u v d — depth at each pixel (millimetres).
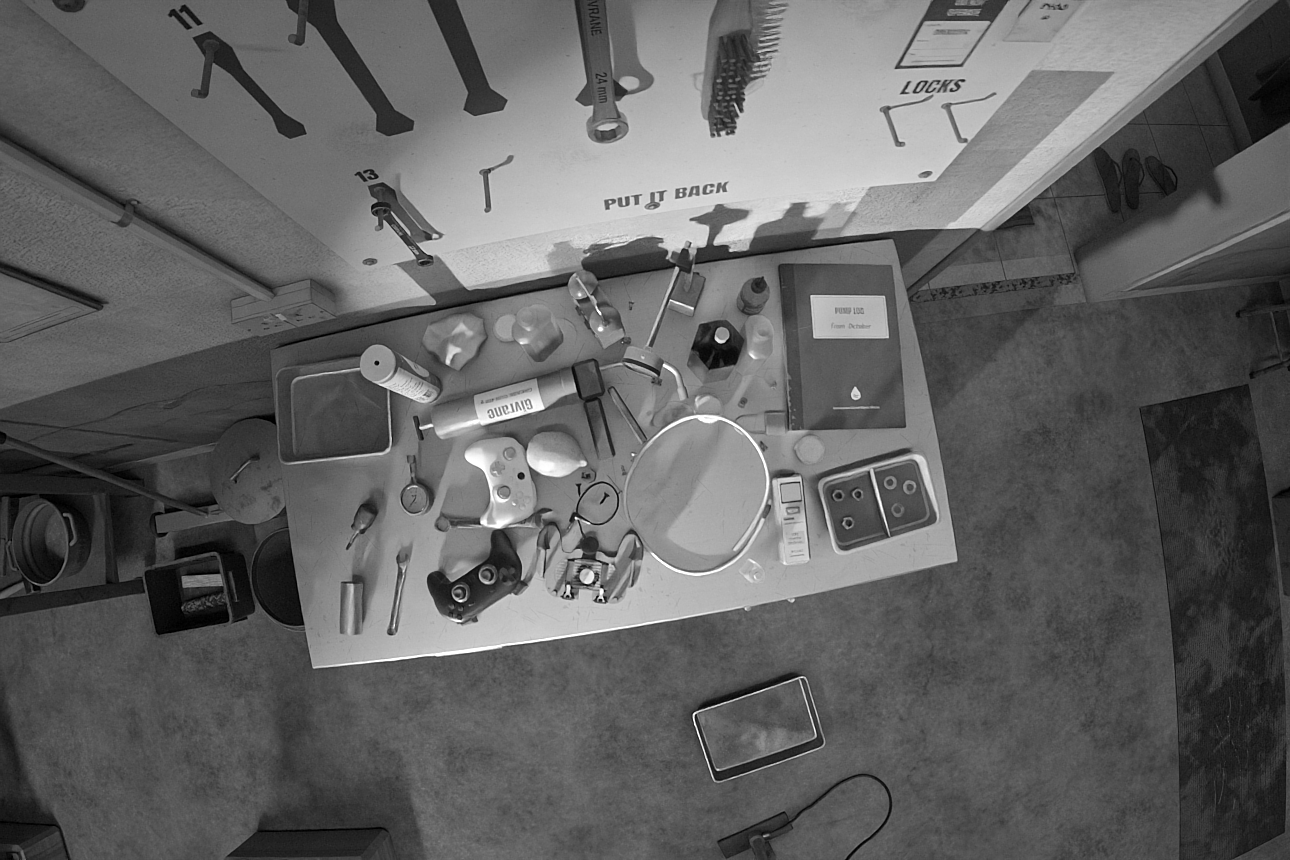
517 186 749
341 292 998
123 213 579
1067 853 1940
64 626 2002
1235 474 2025
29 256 612
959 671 1990
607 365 1109
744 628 2004
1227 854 1921
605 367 1109
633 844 1957
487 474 1091
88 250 648
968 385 2053
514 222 847
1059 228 2091
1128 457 2035
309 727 1982
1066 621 1999
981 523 2022
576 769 1975
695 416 1125
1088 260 2009
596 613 1121
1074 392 2051
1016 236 2088
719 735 1979
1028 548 2016
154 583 1896
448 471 1137
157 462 2035
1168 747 1963
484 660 1999
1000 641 1996
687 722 1985
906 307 1155
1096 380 2053
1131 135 2120
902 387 1127
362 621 1120
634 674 1995
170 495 2035
